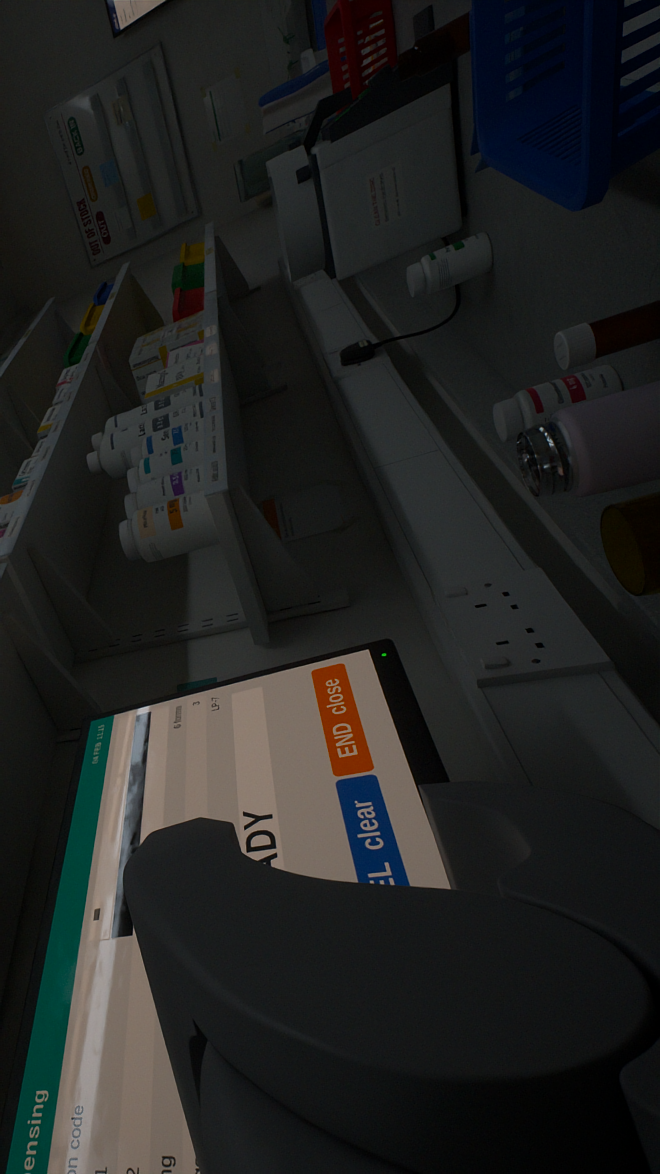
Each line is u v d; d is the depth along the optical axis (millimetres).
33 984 499
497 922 105
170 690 901
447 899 113
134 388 1775
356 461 1131
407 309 1565
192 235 3597
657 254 673
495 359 1179
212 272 1709
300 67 2830
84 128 3450
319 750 542
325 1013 94
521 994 91
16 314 3829
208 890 132
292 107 1745
